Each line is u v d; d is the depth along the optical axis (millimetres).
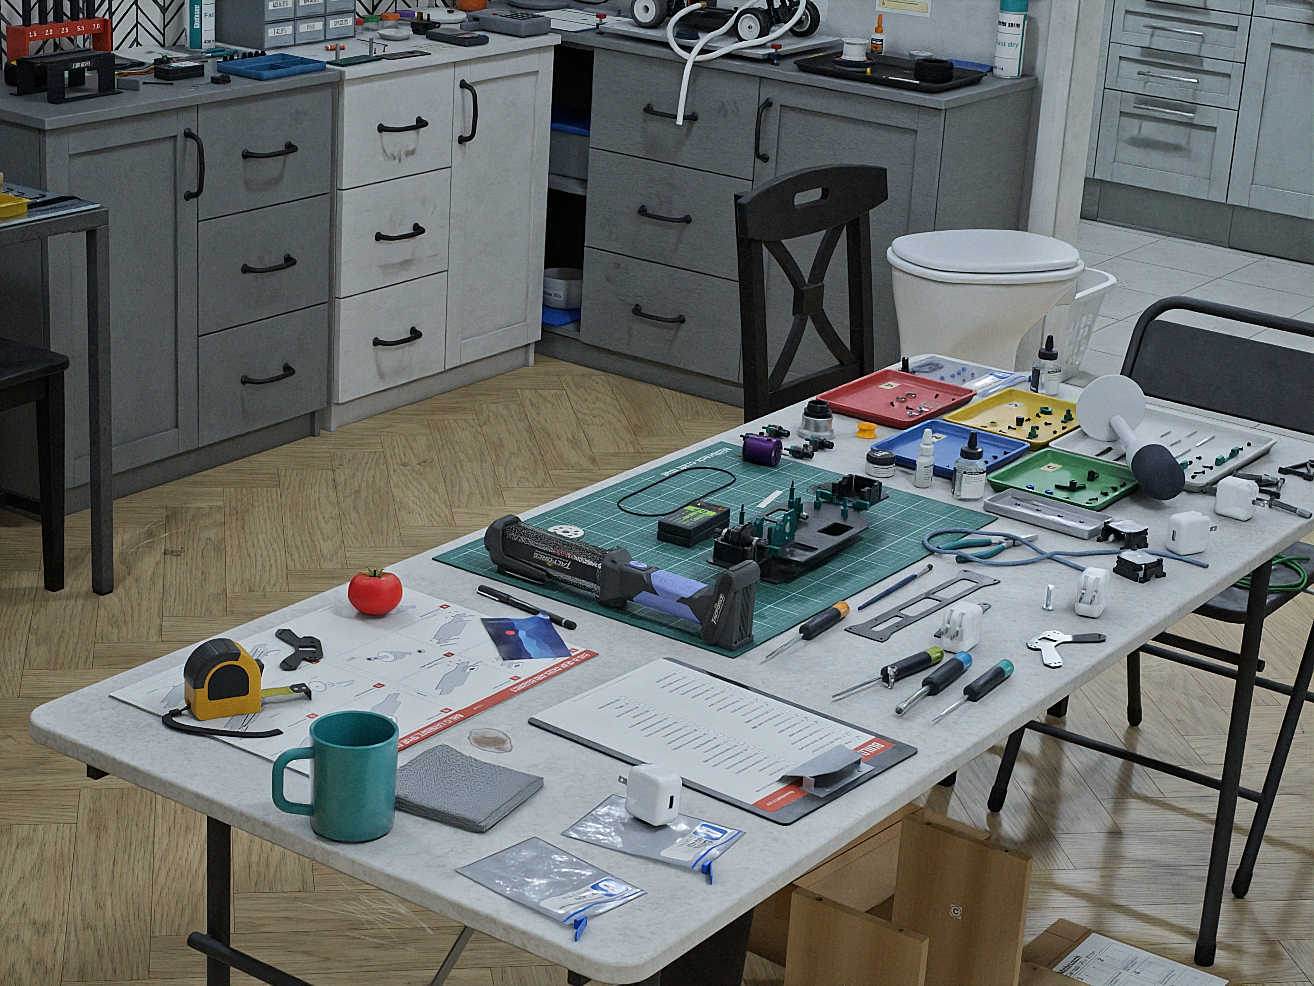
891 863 3571
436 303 5815
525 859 2239
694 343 5991
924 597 2888
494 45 5749
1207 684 4585
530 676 2612
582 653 2677
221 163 5134
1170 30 7677
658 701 2569
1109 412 3458
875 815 2382
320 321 5501
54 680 4311
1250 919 3756
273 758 2395
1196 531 3066
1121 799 4114
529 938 2122
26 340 4904
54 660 4389
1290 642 4799
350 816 2237
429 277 5772
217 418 5305
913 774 2450
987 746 2559
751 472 3264
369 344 5653
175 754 2398
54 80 4847
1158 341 4032
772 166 5743
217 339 5248
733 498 3166
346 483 5335
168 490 5231
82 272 4903
